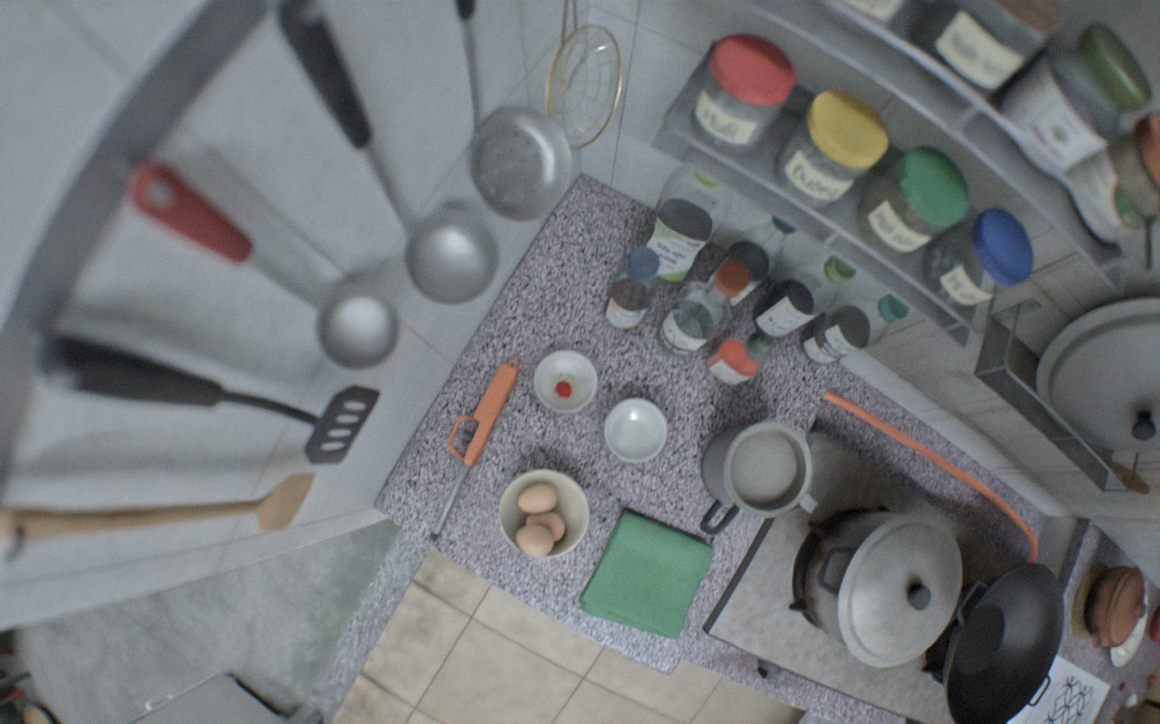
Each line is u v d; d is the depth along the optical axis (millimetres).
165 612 1457
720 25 405
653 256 571
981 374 493
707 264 792
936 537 603
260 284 279
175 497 280
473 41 309
